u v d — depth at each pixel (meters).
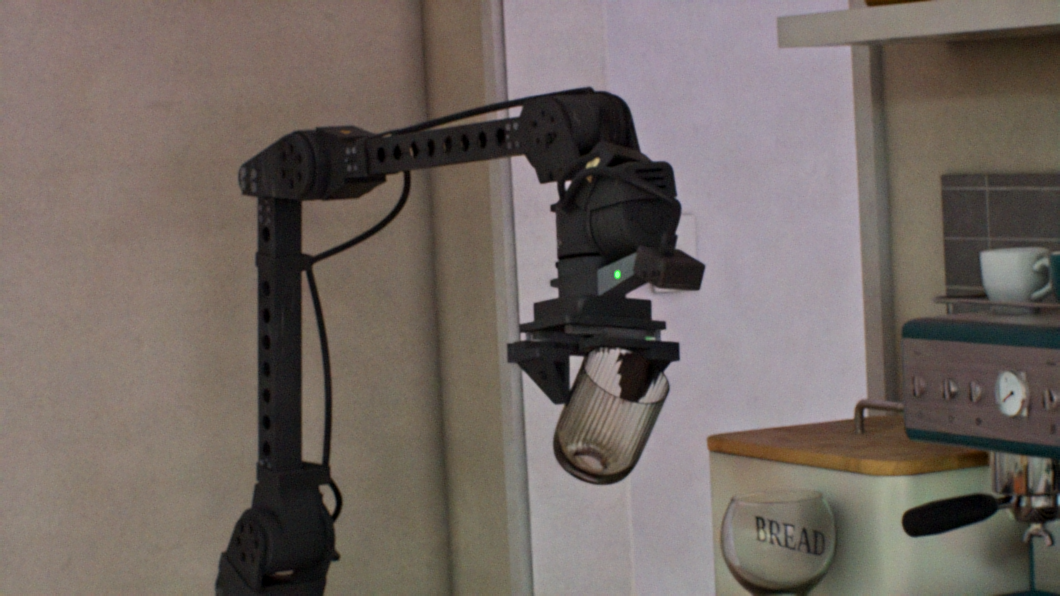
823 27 2.750
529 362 2.325
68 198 3.840
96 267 3.862
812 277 4.394
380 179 2.664
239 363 3.963
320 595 2.840
